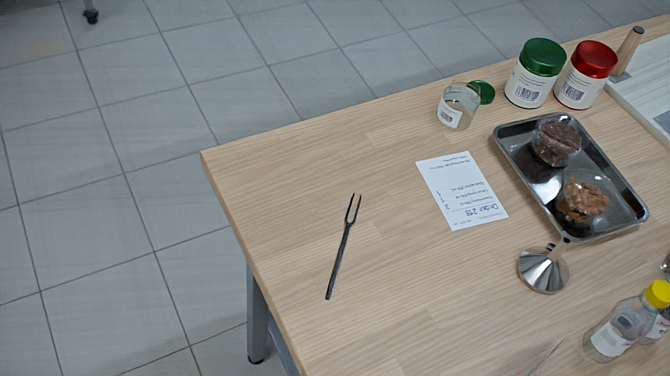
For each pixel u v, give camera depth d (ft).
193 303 5.700
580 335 2.811
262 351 5.223
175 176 6.595
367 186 3.221
